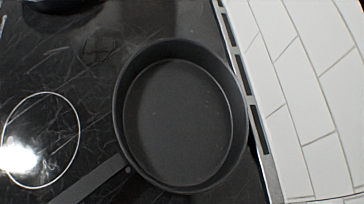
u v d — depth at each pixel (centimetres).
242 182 36.2
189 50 39.8
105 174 26.2
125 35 41.4
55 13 39.4
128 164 28.8
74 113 33.4
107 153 32.5
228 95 40.3
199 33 46.4
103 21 41.4
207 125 38.0
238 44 46.1
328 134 25.6
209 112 39.1
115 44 40.0
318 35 25.5
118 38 40.7
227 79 39.4
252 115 40.1
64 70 35.6
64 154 30.7
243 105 36.5
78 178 30.1
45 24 37.9
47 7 37.3
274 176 36.6
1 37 34.5
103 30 40.4
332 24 22.9
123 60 39.2
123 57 39.4
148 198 31.6
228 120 39.5
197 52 39.8
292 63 31.1
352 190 21.9
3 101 30.8
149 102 36.8
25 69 33.7
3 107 30.4
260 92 40.5
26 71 33.7
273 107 37.0
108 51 39.0
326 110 25.6
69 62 36.3
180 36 44.7
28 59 34.5
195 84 40.6
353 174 21.8
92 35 39.5
